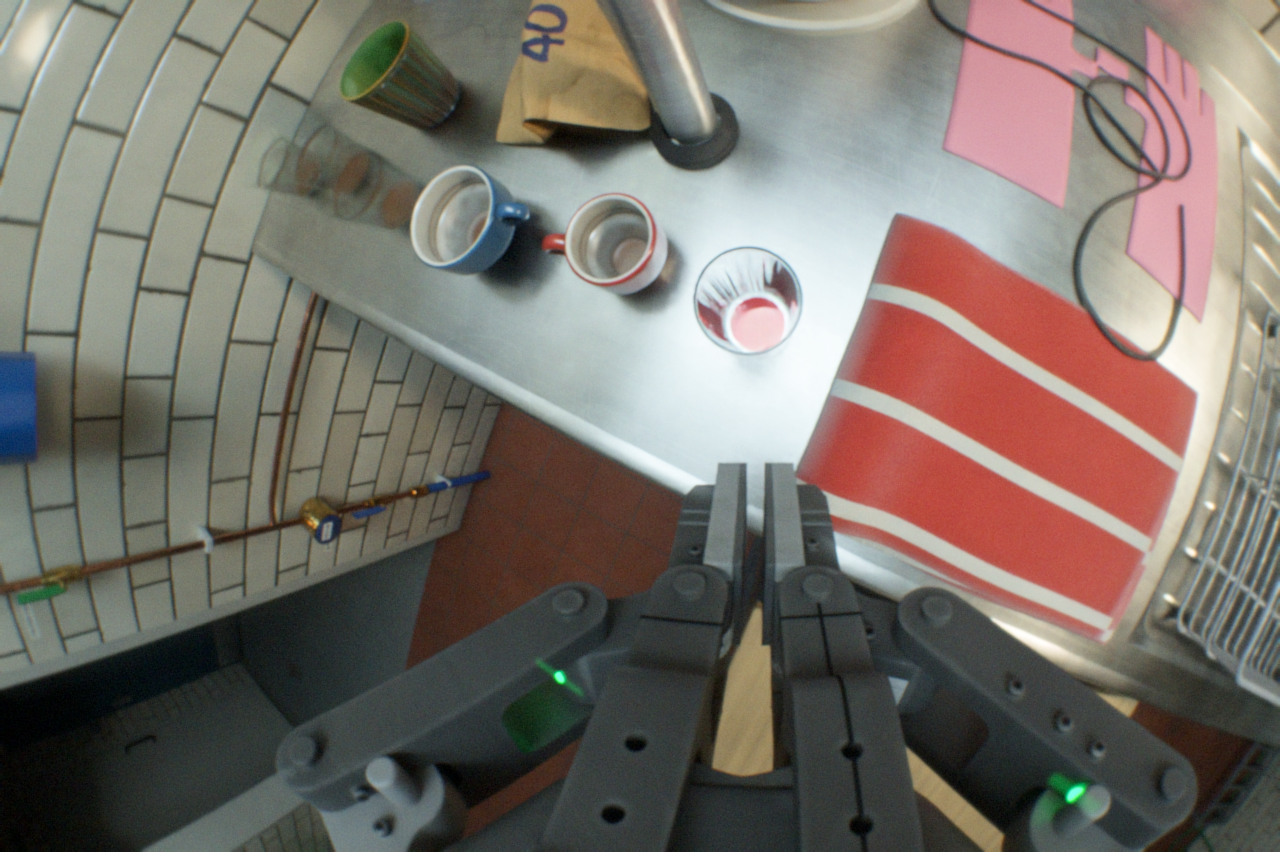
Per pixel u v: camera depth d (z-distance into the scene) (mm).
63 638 257
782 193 316
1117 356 249
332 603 1671
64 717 613
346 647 1668
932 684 60
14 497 189
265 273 546
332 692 1737
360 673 1656
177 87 273
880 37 287
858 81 295
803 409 318
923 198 290
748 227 323
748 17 303
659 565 1289
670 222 337
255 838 725
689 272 335
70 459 291
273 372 632
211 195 404
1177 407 230
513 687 59
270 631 1863
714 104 325
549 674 64
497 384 375
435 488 1164
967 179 280
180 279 410
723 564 80
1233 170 187
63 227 205
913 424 285
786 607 68
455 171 319
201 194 388
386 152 409
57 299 228
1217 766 655
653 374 344
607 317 351
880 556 307
